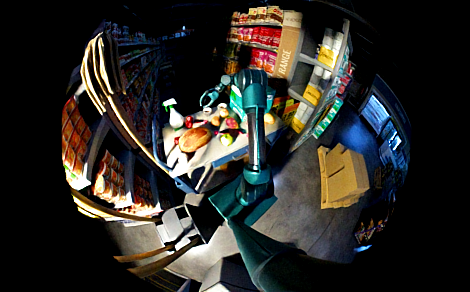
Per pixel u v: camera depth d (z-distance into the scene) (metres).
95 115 0.245
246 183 0.393
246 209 0.511
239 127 0.853
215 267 0.478
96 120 0.257
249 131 0.402
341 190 0.845
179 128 0.763
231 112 0.970
